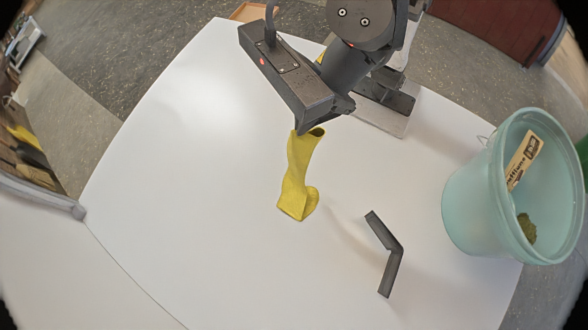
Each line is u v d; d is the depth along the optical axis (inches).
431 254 20.97
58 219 21.29
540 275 40.76
